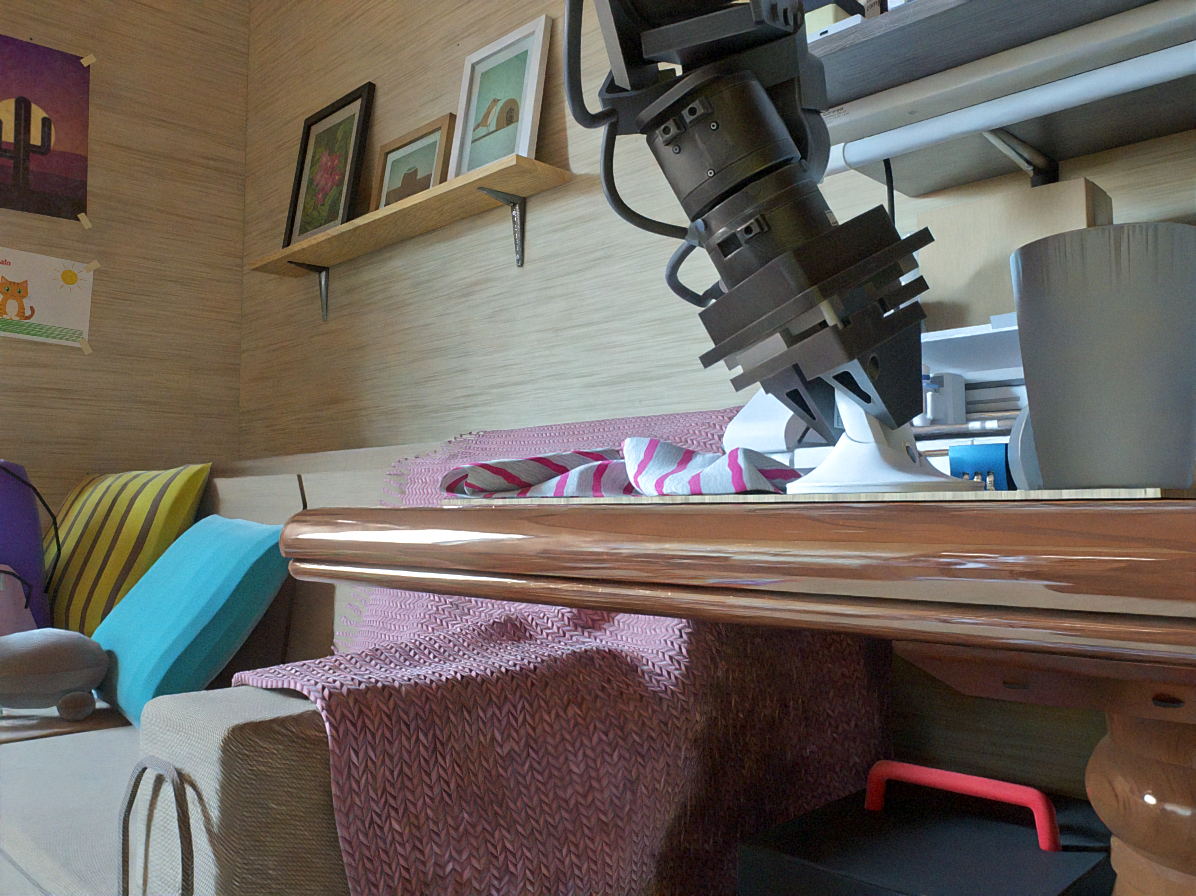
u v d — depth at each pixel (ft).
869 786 2.716
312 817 2.117
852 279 1.250
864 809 2.714
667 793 2.666
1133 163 3.473
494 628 3.111
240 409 8.575
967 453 1.885
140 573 5.592
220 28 8.625
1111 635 0.848
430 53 6.702
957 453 1.902
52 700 4.548
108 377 7.806
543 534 1.367
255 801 2.017
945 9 2.531
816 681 3.448
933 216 3.480
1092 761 2.032
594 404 5.396
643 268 5.176
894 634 1.003
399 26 7.005
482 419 6.105
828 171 3.225
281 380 8.047
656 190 5.134
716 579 1.143
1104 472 1.298
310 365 7.709
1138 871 1.892
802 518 1.087
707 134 1.340
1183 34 2.518
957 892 2.116
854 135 3.227
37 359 7.434
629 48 1.454
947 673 1.433
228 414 8.517
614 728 2.545
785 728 3.389
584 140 5.549
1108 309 1.283
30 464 7.363
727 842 3.105
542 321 5.740
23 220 7.406
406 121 6.878
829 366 1.266
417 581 1.603
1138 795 1.846
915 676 3.984
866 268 1.260
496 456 4.368
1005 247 3.293
